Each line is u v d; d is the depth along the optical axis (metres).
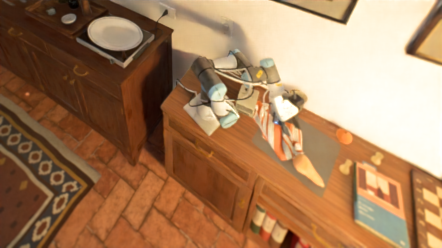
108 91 1.651
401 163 1.346
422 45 1.055
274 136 1.368
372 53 1.177
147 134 2.059
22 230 1.814
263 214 1.558
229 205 1.614
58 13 1.915
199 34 1.697
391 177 1.300
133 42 1.621
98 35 1.679
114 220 1.831
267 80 1.253
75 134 2.228
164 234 1.781
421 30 1.045
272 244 1.646
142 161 2.073
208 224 1.816
